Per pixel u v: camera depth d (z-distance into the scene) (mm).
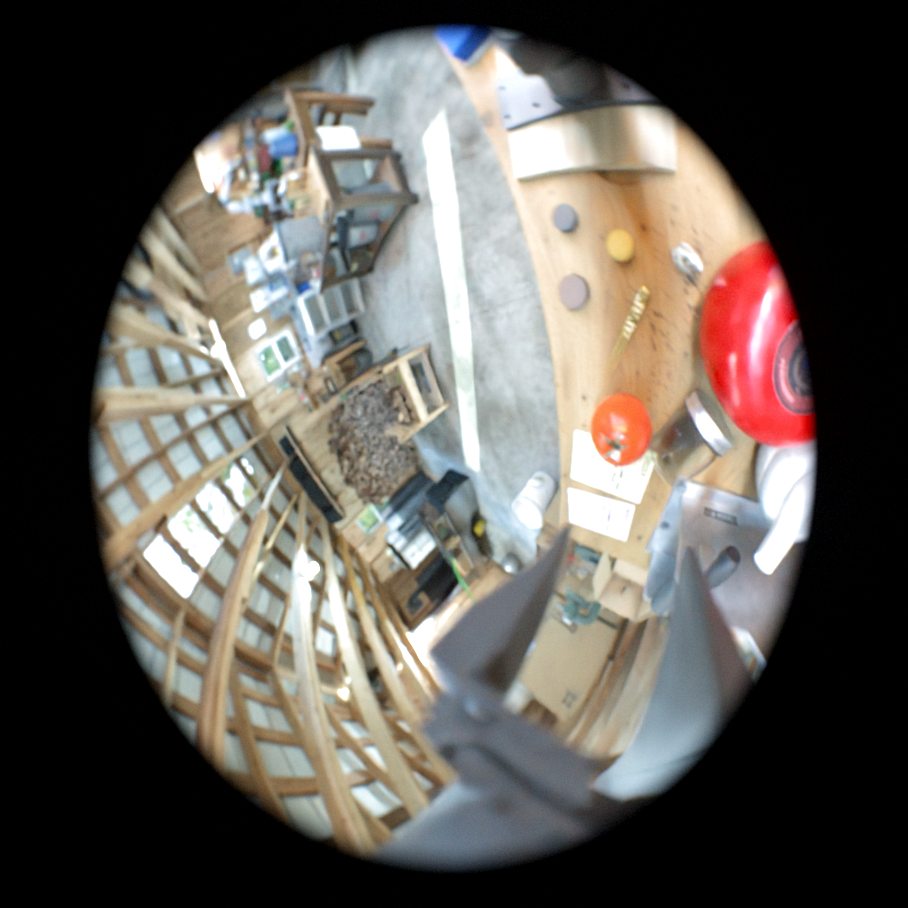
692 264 68
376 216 1001
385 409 3442
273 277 2008
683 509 165
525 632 60
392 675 1497
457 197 823
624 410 176
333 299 2330
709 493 140
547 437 1437
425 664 2382
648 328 149
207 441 1515
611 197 97
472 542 3239
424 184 865
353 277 1725
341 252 1528
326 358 3073
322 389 3261
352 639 1434
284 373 2615
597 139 59
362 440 3253
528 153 110
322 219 726
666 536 223
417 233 1187
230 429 1980
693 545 129
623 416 176
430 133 567
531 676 901
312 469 3152
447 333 1642
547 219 163
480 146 528
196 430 1323
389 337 2436
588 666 778
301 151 420
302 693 596
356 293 2328
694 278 80
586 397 266
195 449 1275
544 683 831
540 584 63
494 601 61
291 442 2769
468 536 3130
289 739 540
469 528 3119
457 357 1724
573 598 671
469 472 2768
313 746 361
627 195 84
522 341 1175
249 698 606
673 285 102
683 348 124
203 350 1103
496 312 1189
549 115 63
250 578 787
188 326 934
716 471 129
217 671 238
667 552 228
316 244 914
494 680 50
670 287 106
